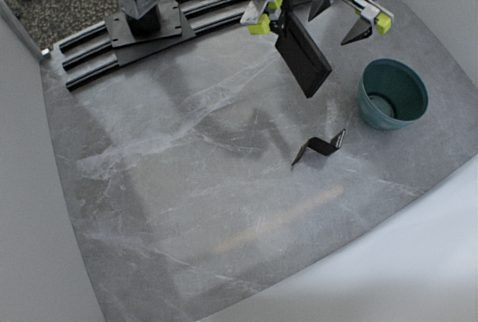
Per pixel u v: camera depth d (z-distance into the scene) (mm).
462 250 154
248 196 589
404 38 741
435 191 499
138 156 620
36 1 2131
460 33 660
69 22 1999
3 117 444
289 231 564
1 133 422
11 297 291
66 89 685
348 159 614
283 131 637
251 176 603
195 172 607
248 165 611
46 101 675
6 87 487
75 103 670
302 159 615
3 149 413
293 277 494
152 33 696
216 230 566
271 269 540
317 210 577
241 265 543
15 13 2016
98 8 2038
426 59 716
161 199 588
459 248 160
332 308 206
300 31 460
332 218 571
